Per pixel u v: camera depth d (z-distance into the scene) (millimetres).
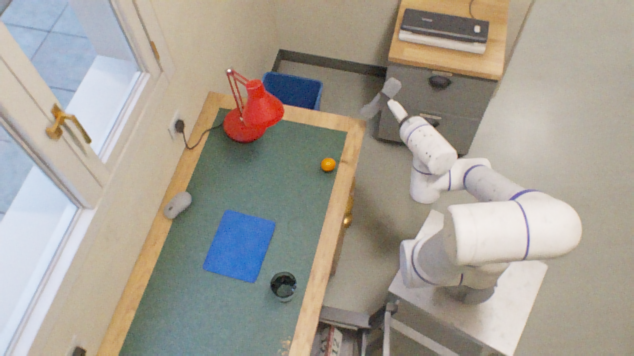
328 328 1917
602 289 2486
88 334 1613
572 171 2797
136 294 1768
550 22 3316
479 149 2879
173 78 1837
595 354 2344
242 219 1887
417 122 1692
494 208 1153
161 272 1803
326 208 1902
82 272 1510
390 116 2641
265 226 1871
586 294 2477
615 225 2641
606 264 2544
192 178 1978
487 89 2304
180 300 1754
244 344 1679
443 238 1307
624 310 2435
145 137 1723
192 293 1764
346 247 2627
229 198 1933
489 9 2369
